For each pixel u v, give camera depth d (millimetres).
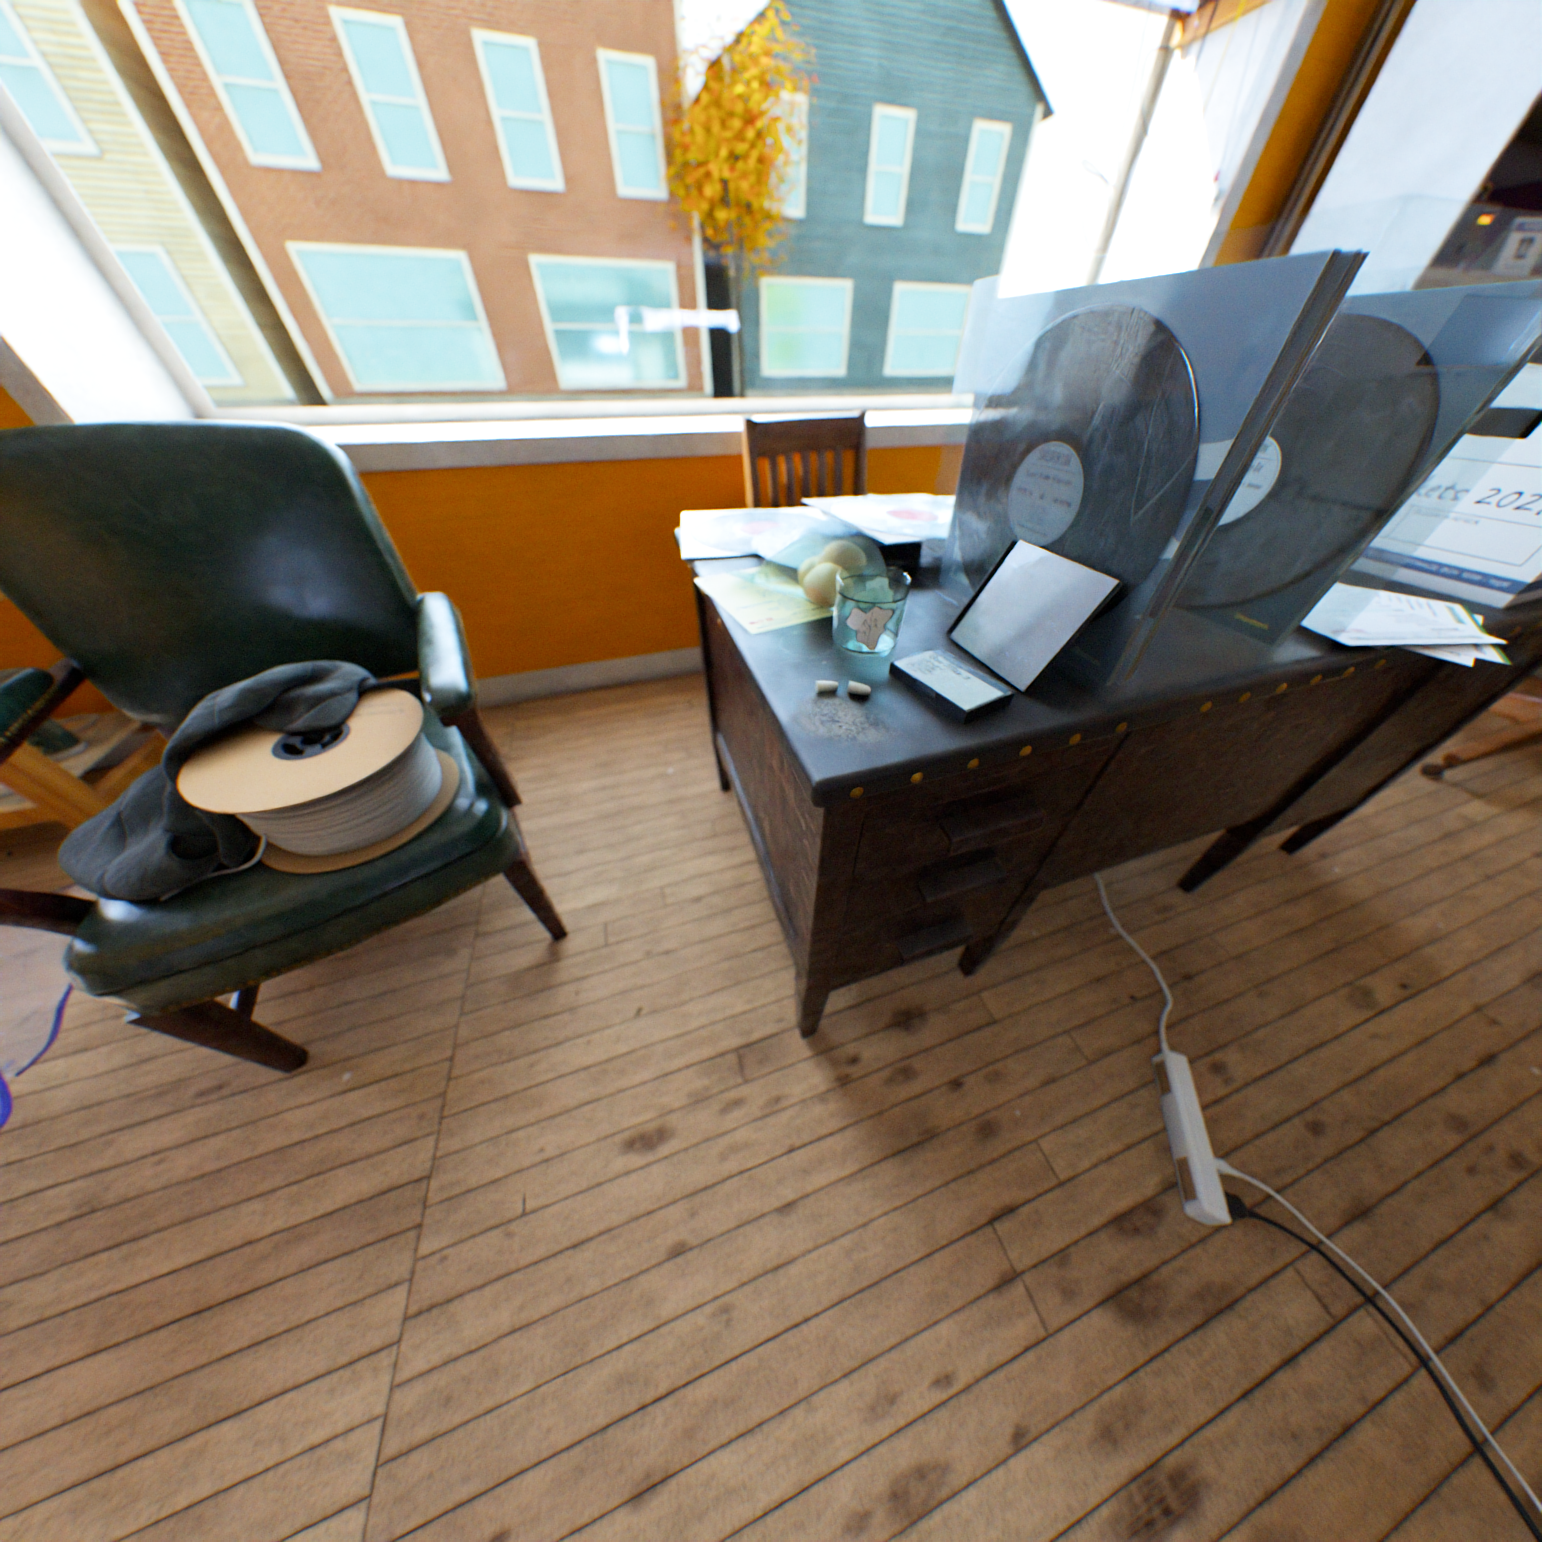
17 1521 525
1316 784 875
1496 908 1118
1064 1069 862
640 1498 536
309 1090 834
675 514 1555
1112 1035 906
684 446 1435
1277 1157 767
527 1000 953
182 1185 738
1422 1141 783
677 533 925
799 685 488
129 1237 694
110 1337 623
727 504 1587
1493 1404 586
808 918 590
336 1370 604
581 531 1500
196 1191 733
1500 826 1316
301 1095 829
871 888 574
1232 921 1091
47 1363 607
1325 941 1053
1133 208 1710
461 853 752
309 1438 565
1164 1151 773
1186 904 1124
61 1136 785
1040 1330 630
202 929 613
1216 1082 847
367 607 898
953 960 1018
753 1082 845
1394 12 1316
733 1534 520
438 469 1293
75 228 1129
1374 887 1162
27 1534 519
